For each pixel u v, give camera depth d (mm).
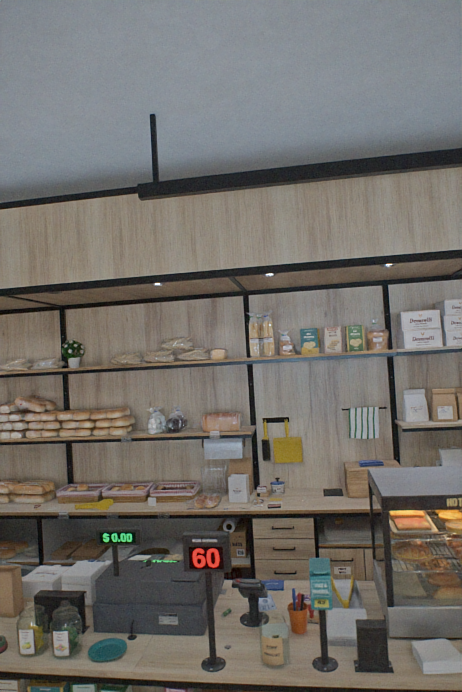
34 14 1935
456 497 1633
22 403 3716
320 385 3651
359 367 3612
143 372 3859
